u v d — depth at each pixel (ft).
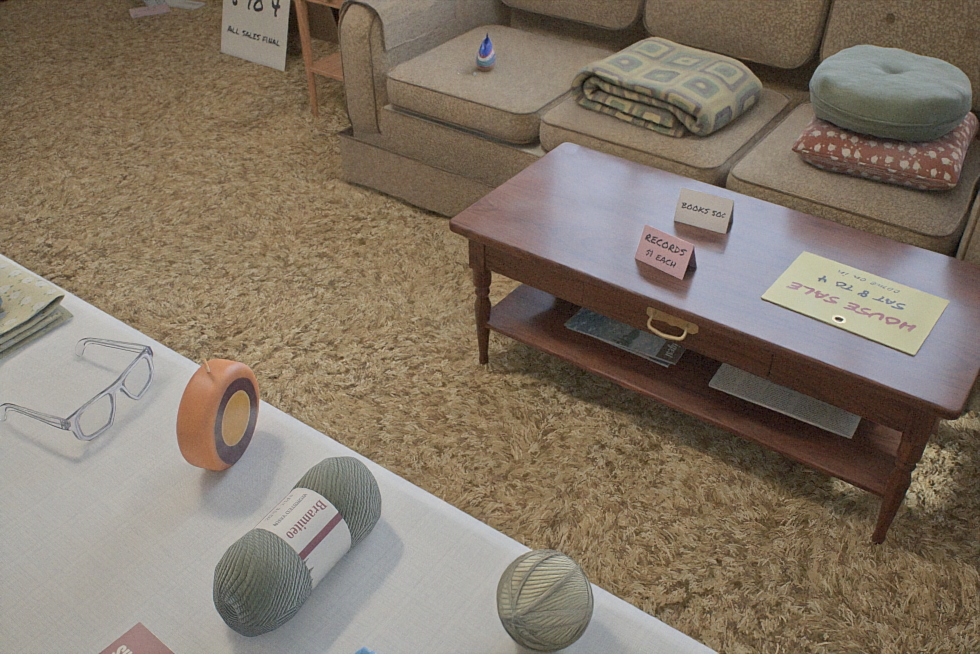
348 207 9.739
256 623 2.675
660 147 7.690
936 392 5.233
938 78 6.933
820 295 5.979
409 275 8.733
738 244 6.499
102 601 2.911
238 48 13.101
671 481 6.598
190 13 14.732
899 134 6.782
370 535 3.115
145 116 11.616
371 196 9.916
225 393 3.200
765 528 6.271
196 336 7.991
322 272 8.759
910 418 5.419
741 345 5.897
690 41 9.057
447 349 7.813
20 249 9.164
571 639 2.658
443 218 9.534
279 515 2.840
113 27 14.245
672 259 6.184
